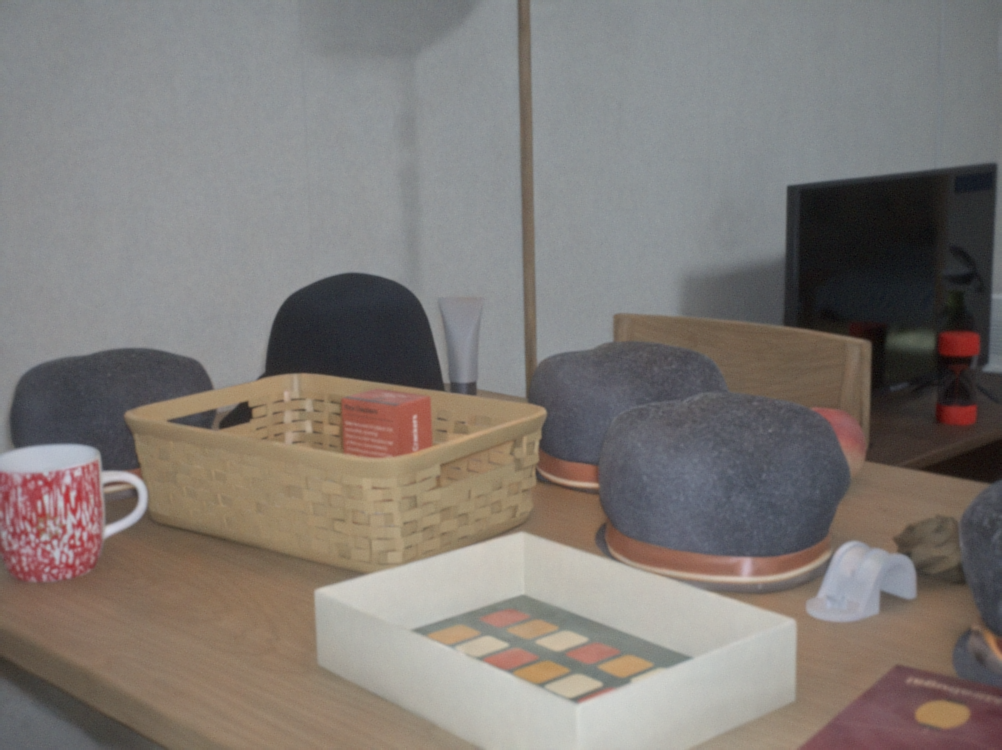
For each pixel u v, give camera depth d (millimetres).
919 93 3181
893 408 2930
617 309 2561
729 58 2697
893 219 2748
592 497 1334
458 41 2223
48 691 1868
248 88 1968
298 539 1169
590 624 999
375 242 2156
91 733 1920
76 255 1821
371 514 1107
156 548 1214
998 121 3445
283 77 2006
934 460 2587
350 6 2071
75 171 1806
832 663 941
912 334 2850
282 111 2011
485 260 2320
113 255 1856
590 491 1346
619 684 898
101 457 1351
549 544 1038
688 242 2679
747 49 2732
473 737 835
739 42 2712
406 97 2164
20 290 1774
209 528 1235
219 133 1945
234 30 1942
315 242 2078
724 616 917
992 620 892
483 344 2339
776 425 1102
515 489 1228
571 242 2456
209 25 1914
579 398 1334
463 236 2280
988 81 3387
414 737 847
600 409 1321
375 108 2125
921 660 943
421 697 870
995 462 2951
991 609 890
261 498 1180
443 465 1323
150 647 996
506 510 1221
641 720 795
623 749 788
